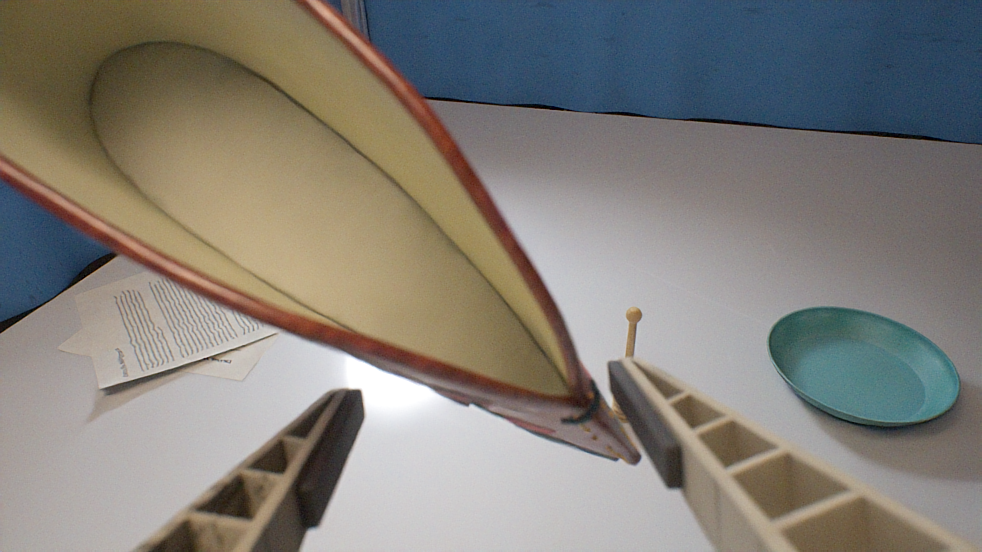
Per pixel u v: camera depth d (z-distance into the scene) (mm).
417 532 464
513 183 926
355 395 101
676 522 462
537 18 1112
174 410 576
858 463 498
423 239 111
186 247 96
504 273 94
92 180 96
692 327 642
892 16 935
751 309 662
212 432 552
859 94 1000
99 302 719
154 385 604
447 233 111
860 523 57
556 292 701
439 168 74
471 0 1130
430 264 112
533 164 976
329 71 85
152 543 61
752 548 55
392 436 540
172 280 59
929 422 529
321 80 92
